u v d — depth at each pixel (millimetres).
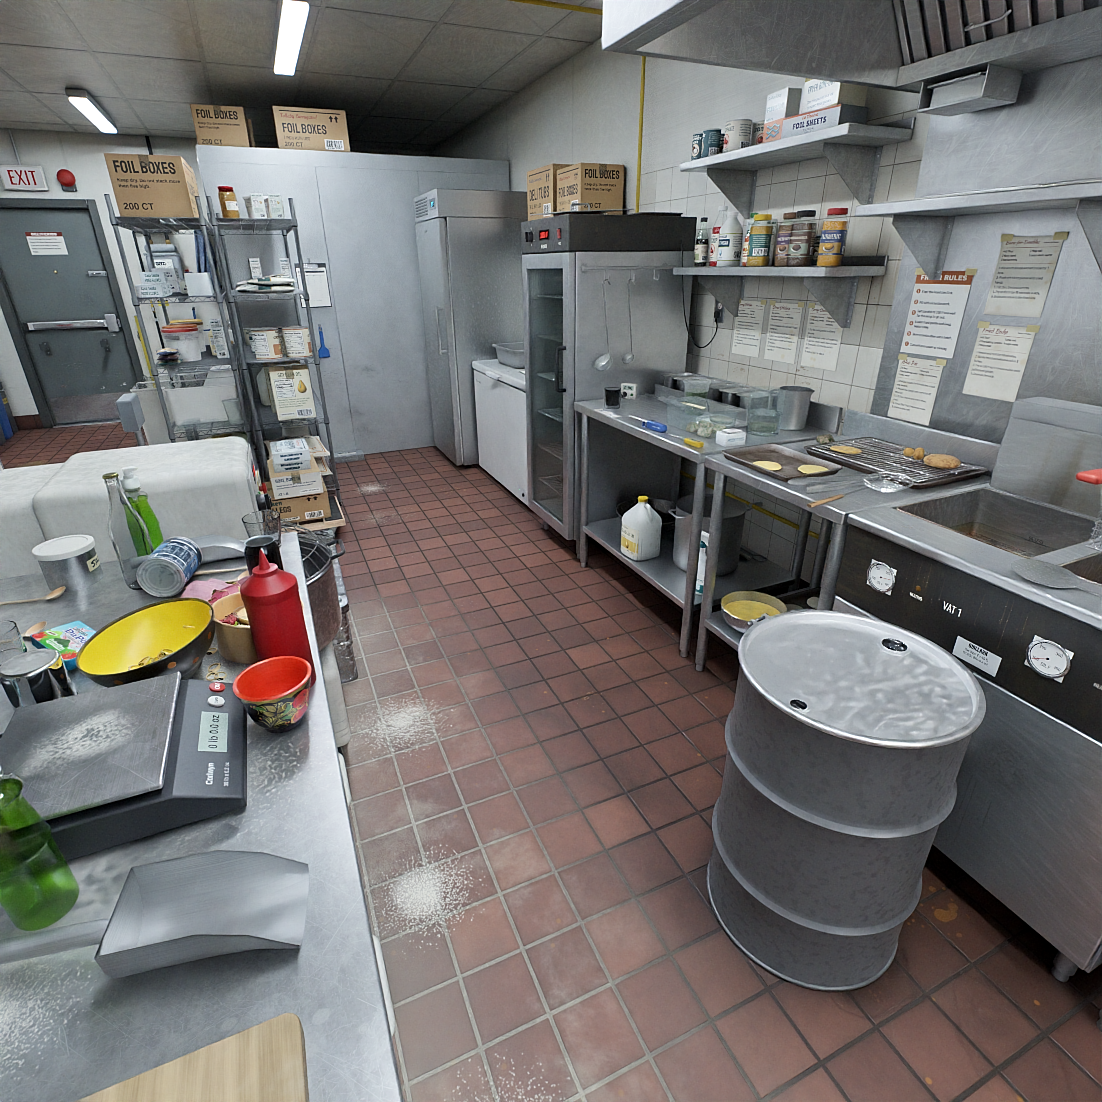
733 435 2250
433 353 5013
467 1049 1304
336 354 5057
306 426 4809
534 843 1771
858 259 2319
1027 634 1280
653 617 2897
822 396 2603
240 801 753
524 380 3846
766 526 3059
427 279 4770
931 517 1744
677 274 2869
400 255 4969
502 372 4144
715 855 1566
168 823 725
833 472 1937
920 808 1174
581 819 1846
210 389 3881
